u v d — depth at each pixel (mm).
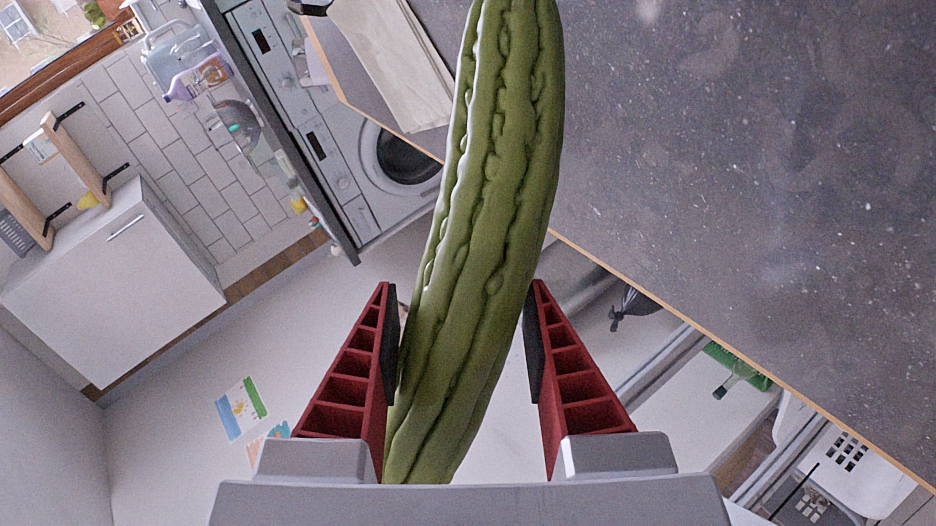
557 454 123
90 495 1879
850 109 132
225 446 2034
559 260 1824
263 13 1517
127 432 2258
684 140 200
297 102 1714
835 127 140
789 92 147
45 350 2126
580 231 323
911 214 132
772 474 905
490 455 1686
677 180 218
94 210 1934
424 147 483
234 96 2120
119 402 2429
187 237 2253
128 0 1486
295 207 2359
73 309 1848
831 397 205
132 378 2444
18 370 1909
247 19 1500
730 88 166
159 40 1852
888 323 159
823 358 198
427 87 379
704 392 1607
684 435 1530
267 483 93
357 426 129
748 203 190
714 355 1649
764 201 182
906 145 122
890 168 130
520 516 88
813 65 134
